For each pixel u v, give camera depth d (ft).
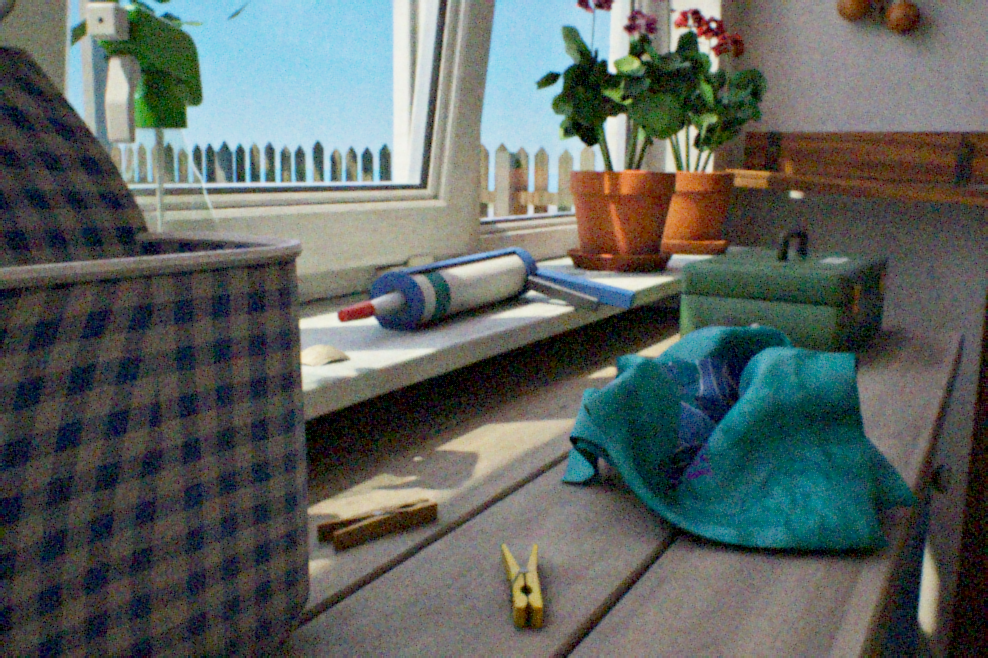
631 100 4.099
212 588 1.107
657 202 4.235
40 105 1.207
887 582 1.575
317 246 3.065
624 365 2.043
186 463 1.053
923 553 4.127
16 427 0.884
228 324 1.090
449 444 2.305
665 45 5.858
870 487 1.744
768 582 1.554
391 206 3.395
